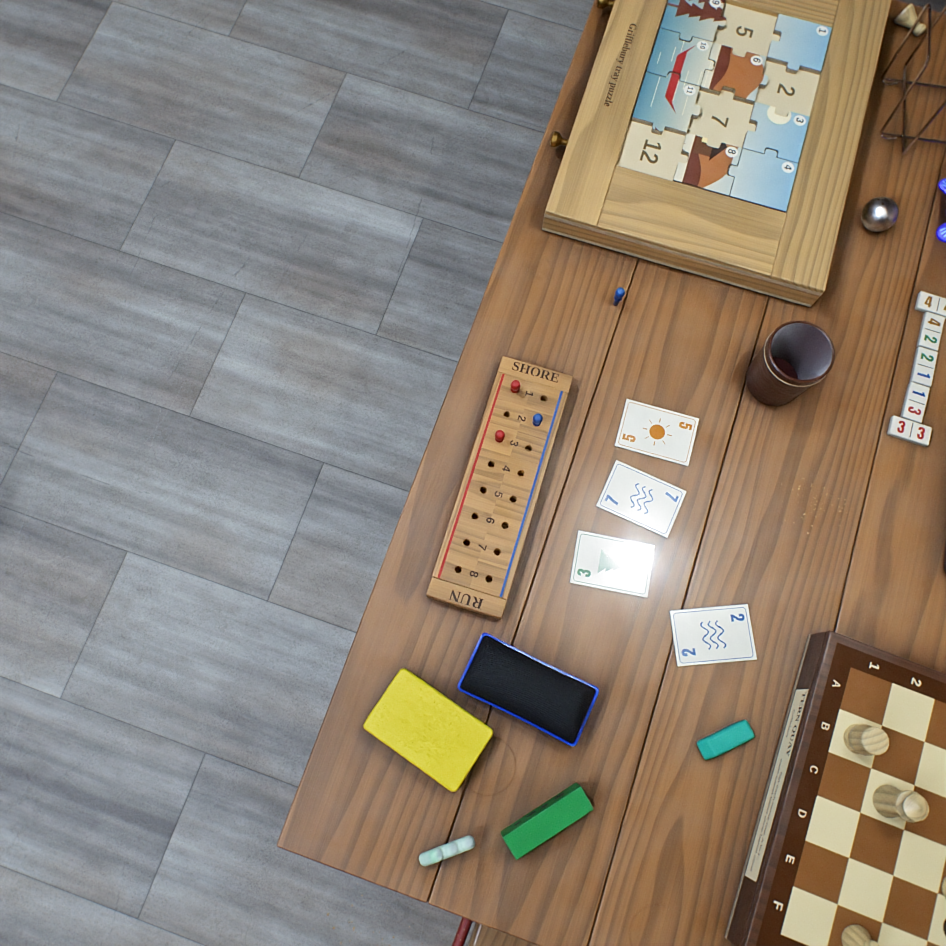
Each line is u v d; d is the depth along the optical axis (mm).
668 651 951
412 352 1836
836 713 876
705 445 1014
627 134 1078
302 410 1799
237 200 1927
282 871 1566
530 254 1077
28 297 1858
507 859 893
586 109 1077
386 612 958
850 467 1009
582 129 1070
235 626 1680
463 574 948
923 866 839
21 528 1725
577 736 902
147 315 1850
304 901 1554
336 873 1567
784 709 936
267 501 1747
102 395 1801
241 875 1564
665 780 916
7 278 1869
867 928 824
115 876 1560
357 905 1553
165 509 1740
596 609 962
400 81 2015
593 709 934
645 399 1028
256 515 1739
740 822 906
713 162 1060
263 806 1595
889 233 1091
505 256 1076
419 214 1924
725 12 1128
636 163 1067
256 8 2063
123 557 1713
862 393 1034
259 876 1564
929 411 1029
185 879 1561
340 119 1985
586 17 2070
